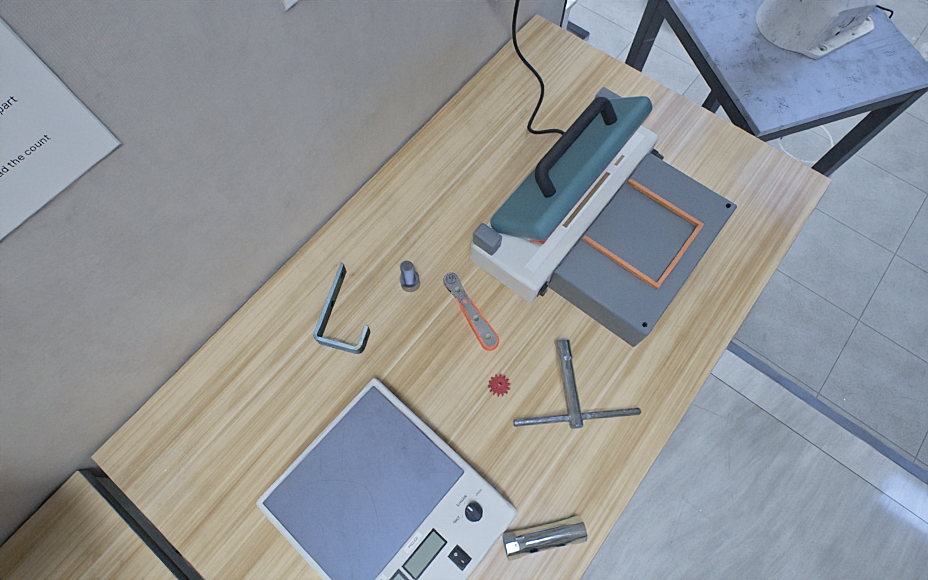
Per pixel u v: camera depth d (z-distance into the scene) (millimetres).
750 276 808
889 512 1490
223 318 784
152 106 483
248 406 738
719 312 787
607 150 716
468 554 622
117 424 729
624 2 2225
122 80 446
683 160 887
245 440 721
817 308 1717
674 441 1564
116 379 671
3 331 498
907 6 2210
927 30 2160
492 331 763
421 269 815
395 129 858
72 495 696
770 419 1587
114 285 575
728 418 1588
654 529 1476
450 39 829
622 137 727
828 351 1664
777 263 816
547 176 682
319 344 771
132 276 588
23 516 684
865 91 986
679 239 764
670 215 779
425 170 882
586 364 759
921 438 1565
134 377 697
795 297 1731
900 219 1837
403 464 650
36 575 661
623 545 1462
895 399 1607
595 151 716
